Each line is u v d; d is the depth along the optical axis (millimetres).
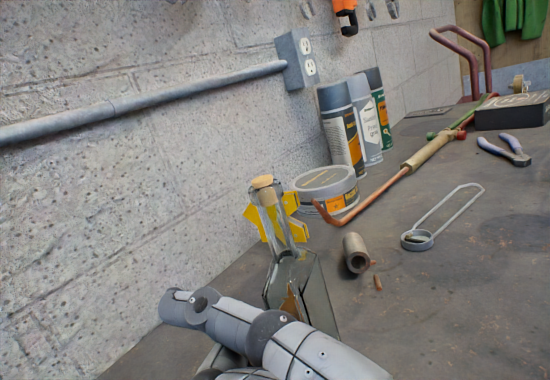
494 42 1788
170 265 439
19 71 314
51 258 333
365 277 368
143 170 411
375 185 611
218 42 507
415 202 501
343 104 616
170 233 439
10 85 308
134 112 402
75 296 349
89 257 361
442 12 1654
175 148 447
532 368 223
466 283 314
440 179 552
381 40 1018
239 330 118
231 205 525
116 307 383
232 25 529
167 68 437
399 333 283
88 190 361
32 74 322
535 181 455
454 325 274
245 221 549
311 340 101
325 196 532
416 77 1299
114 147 383
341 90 610
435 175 573
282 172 628
